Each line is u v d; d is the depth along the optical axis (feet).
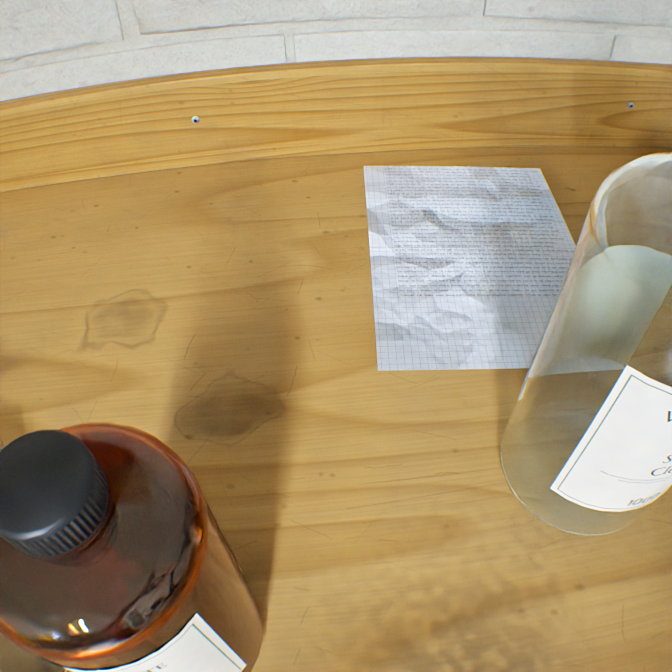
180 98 1.542
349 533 0.963
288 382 1.178
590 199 1.580
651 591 0.861
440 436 1.085
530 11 1.476
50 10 1.350
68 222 1.566
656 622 0.826
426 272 1.379
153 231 1.519
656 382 0.606
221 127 1.629
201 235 1.499
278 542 0.955
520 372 1.178
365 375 1.185
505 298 1.317
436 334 1.249
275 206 1.572
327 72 1.528
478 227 1.490
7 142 1.564
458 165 1.694
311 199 1.589
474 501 0.994
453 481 1.021
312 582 0.908
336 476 1.036
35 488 0.419
